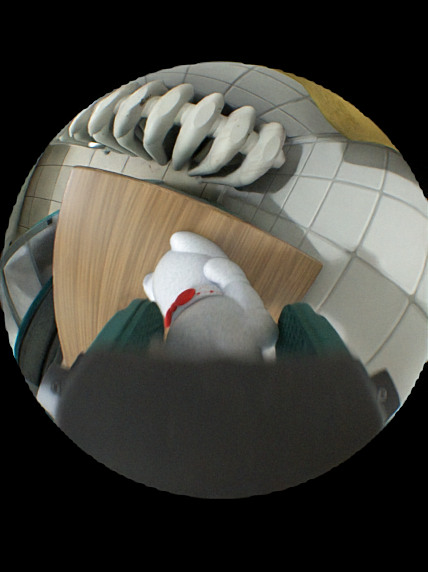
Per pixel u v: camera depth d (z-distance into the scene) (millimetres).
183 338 89
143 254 168
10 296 467
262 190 480
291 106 223
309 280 234
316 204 288
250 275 208
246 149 275
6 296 232
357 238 204
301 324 69
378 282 165
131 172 735
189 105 205
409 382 76
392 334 131
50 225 588
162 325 98
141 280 180
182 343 88
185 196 153
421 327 93
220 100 201
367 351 154
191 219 163
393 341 127
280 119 304
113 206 138
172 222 160
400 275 137
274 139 252
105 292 176
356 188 210
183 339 88
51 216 583
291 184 367
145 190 140
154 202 147
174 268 127
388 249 157
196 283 118
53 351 459
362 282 187
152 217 153
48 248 649
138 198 142
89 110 130
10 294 427
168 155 626
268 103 250
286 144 419
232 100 288
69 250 143
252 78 160
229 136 239
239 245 187
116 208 140
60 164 550
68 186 113
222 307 93
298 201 335
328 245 251
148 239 162
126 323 64
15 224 457
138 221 152
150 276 156
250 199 532
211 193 889
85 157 603
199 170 379
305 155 336
